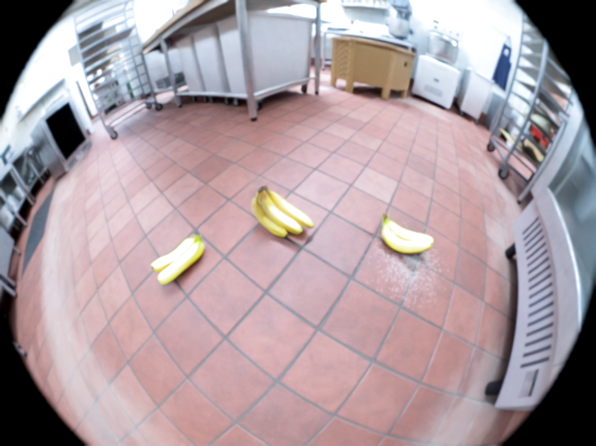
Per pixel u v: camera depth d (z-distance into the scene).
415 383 0.268
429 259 0.477
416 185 0.680
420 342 0.334
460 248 0.489
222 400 0.269
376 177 0.705
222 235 0.551
